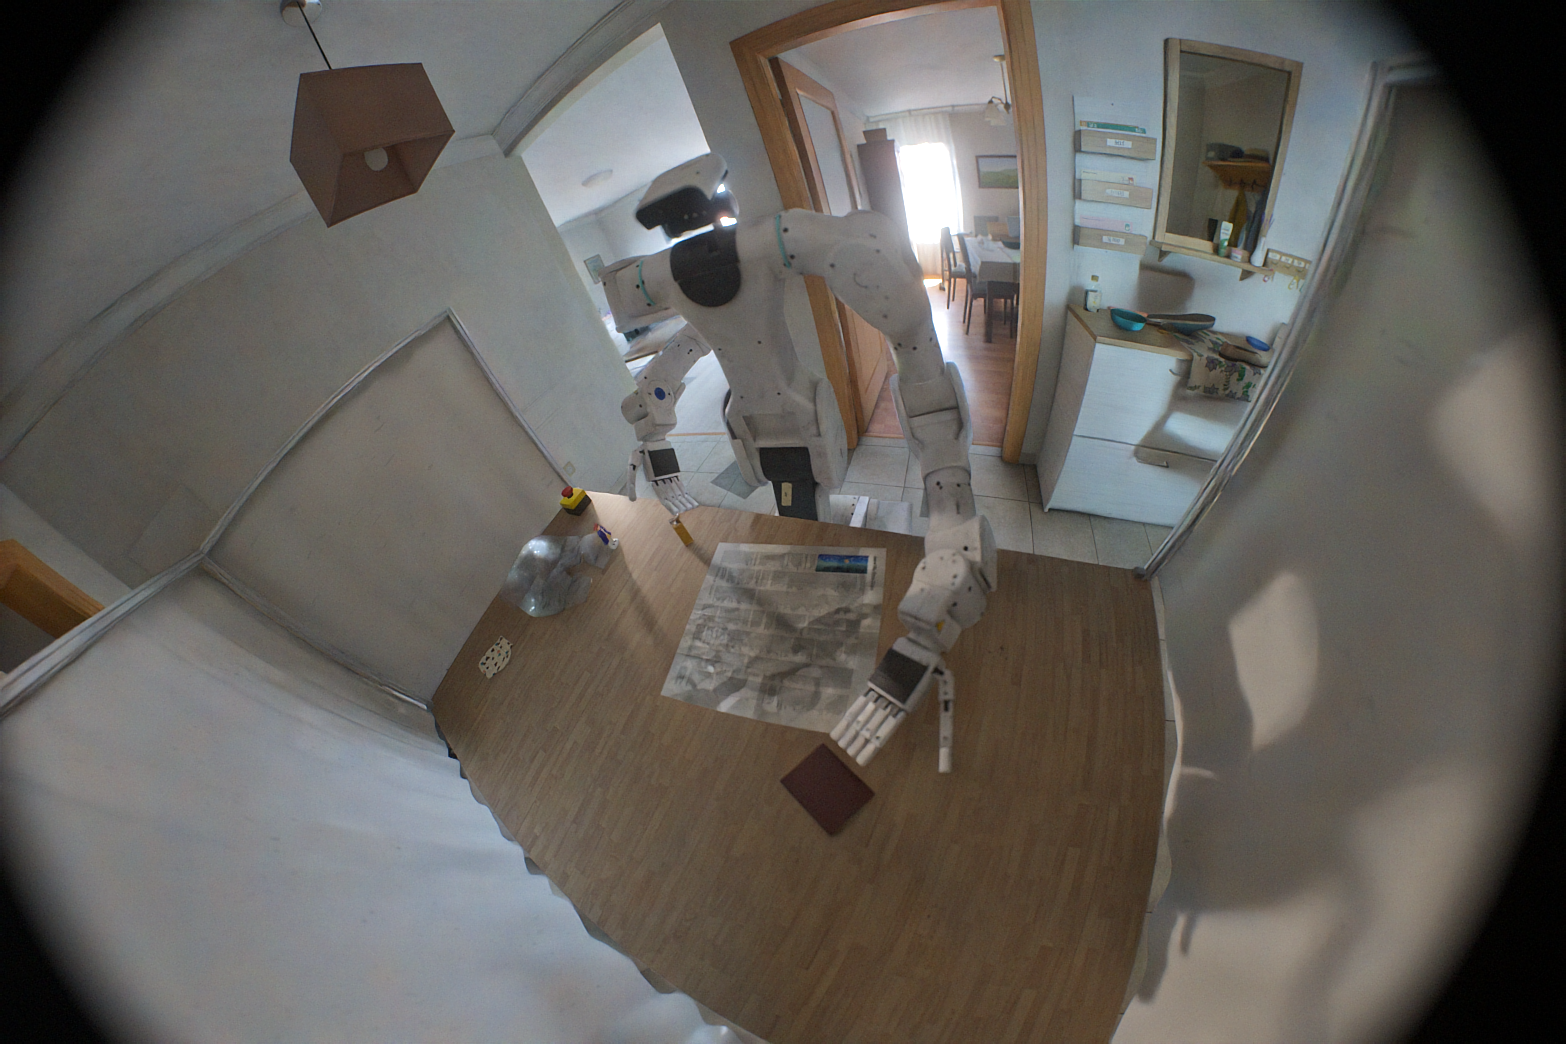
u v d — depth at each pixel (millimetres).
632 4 442
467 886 259
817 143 1094
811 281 1392
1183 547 343
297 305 586
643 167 2959
